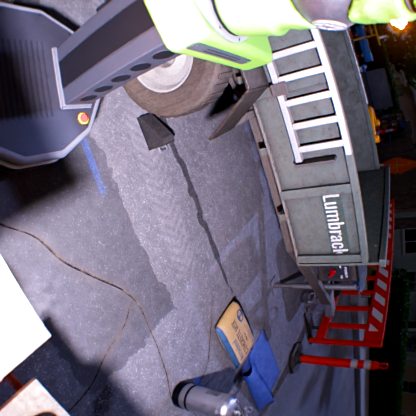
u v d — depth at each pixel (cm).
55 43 100.8
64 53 97.1
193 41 42.0
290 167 157.2
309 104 136.3
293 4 36.0
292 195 161.3
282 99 134.8
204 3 37.6
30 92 93.6
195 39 41.5
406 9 26.3
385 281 381.0
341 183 145.0
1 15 83.4
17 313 40.0
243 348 221.0
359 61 1469.2
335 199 151.4
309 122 133.6
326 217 158.8
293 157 153.7
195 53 47.0
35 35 93.9
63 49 97.0
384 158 879.8
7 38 85.5
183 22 39.9
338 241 161.1
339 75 246.0
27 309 41.4
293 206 166.9
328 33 232.0
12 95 88.2
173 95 144.2
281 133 151.1
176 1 38.2
